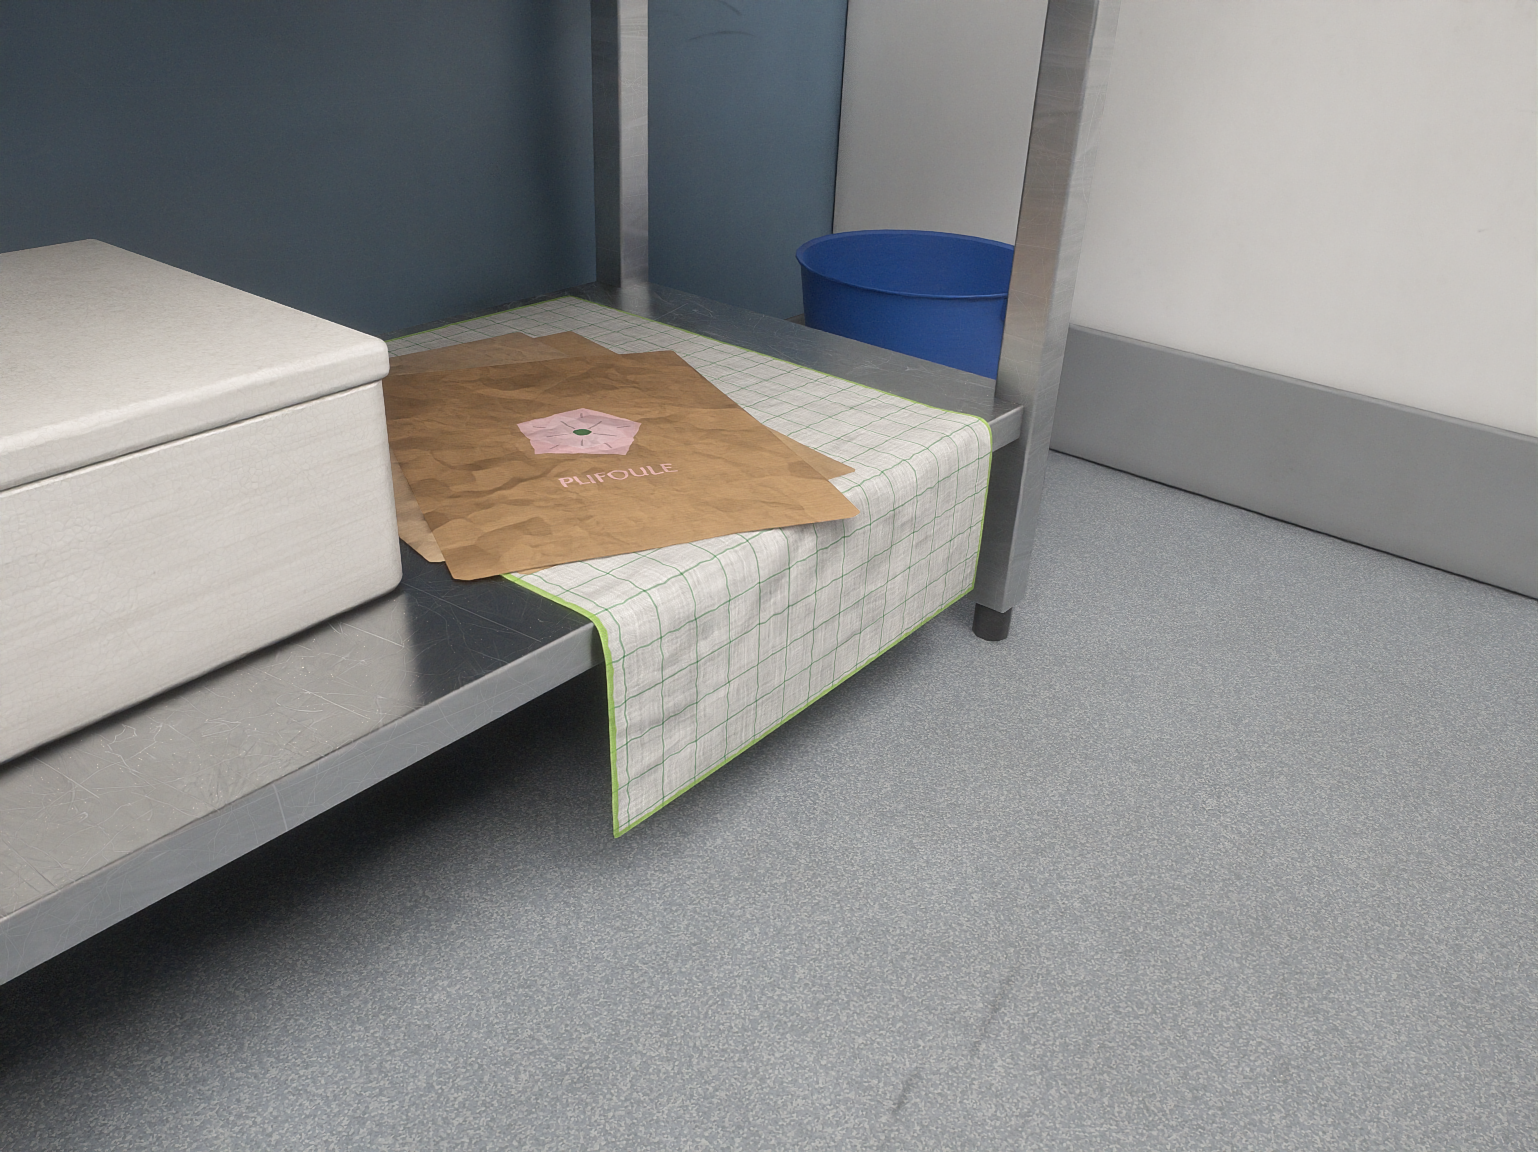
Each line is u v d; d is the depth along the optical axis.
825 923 0.816
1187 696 1.073
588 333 1.139
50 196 0.913
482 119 1.180
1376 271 1.254
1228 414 1.388
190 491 0.586
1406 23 1.165
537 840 0.875
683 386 1.019
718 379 1.045
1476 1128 0.697
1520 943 0.827
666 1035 0.730
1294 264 1.302
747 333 1.164
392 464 0.859
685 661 0.757
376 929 0.794
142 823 0.530
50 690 0.563
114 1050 0.704
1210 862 0.885
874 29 1.519
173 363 0.602
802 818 0.908
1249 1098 0.708
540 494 0.823
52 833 0.522
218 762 0.568
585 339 1.119
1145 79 1.334
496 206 1.227
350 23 1.047
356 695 0.620
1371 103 1.206
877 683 1.070
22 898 0.488
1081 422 1.507
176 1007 0.733
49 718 0.566
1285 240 1.300
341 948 0.779
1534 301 1.176
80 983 0.746
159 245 0.986
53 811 0.534
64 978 0.748
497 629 0.681
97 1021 0.721
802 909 0.826
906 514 0.911
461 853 0.860
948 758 0.980
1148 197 1.376
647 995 0.756
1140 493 1.447
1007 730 1.017
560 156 1.268
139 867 0.517
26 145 0.890
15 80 0.871
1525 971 0.804
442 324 1.149
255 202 1.035
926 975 0.780
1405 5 1.161
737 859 0.866
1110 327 1.457
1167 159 1.348
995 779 0.959
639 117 1.220
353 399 0.643
